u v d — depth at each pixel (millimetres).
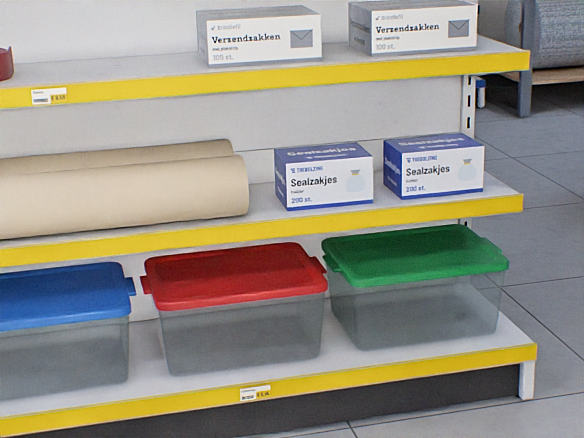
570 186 3647
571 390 2228
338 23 2196
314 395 2068
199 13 2017
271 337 2195
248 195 1990
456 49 2049
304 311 2321
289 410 2064
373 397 2103
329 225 2034
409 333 2196
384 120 2289
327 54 2060
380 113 2282
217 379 2018
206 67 1955
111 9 2072
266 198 2146
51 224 1916
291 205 2056
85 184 1921
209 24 1917
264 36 1947
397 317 2276
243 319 2287
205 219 2025
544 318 2587
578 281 2811
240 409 2036
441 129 2329
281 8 2059
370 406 2108
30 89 1814
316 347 2143
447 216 2092
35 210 1896
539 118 4646
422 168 2099
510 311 2633
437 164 2105
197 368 2065
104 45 2091
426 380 2122
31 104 1822
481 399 2169
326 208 2072
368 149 2301
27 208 1892
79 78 1881
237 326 2253
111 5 2070
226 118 2199
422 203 2086
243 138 2222
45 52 2067
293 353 2119
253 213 2053
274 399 2048
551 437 2046
